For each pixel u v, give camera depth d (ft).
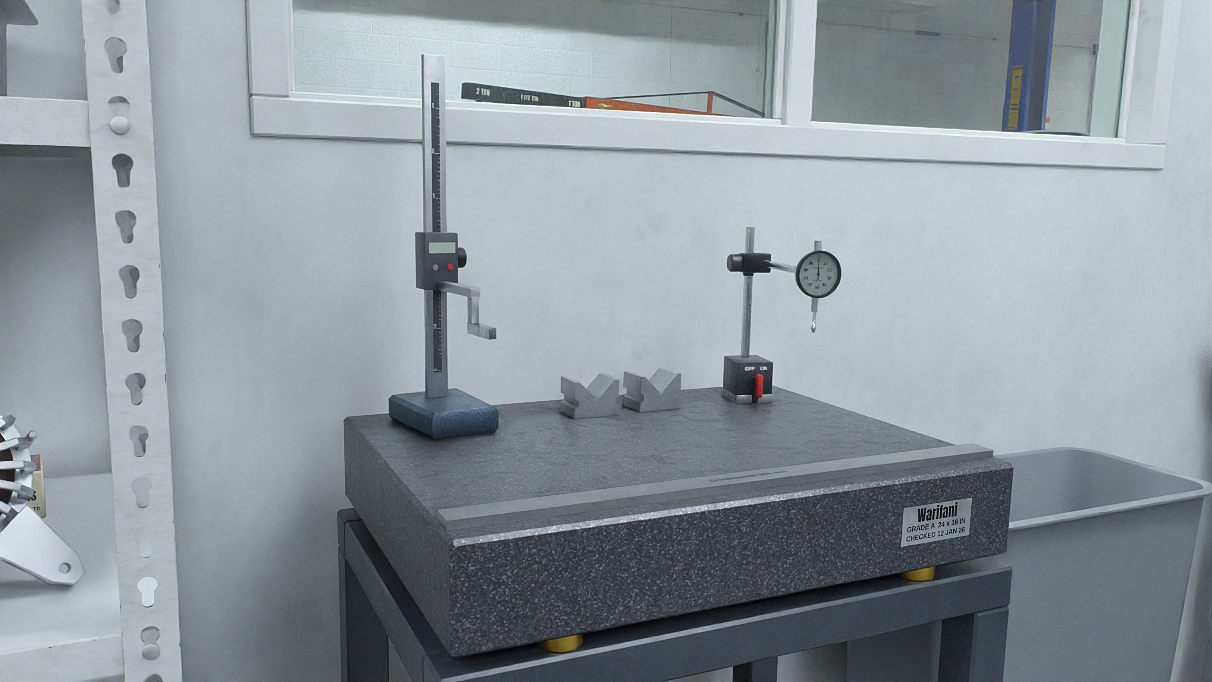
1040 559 4.478
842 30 30.272
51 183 3.506
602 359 4.553
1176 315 6.255
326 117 3.851
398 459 3.266
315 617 4.155
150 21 3.562
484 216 4.207
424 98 3.579
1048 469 5.582
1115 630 4.816
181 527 3.870
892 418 5.368
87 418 3.669
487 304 4.272
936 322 5.399
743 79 29.039
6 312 3.507
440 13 24.976
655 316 4.639
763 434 3.696
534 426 3.753
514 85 26.086
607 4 26.862
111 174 2.194
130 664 2.368
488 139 4.143
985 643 3.433
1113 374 6.085
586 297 4.470
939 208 5.285
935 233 5.300
